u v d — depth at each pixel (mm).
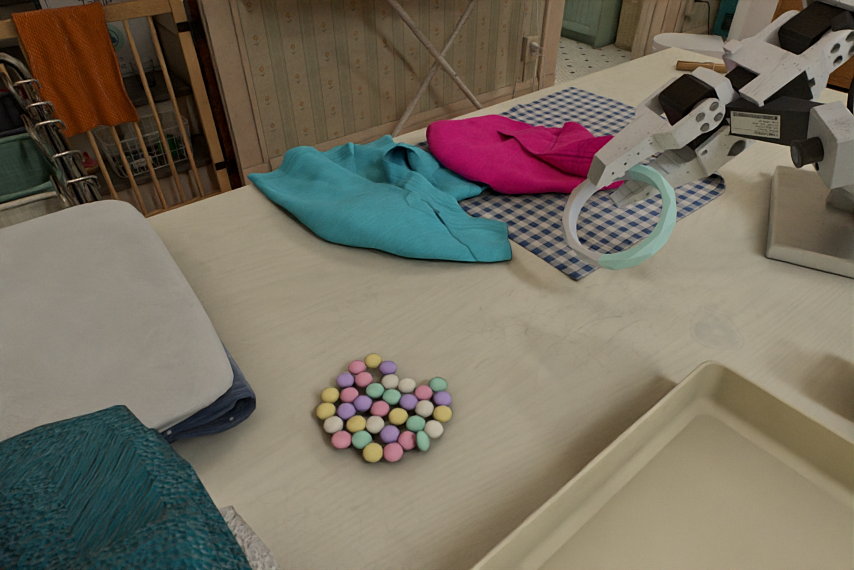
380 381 376
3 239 426
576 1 3696
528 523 263
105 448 171
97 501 153
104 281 395
